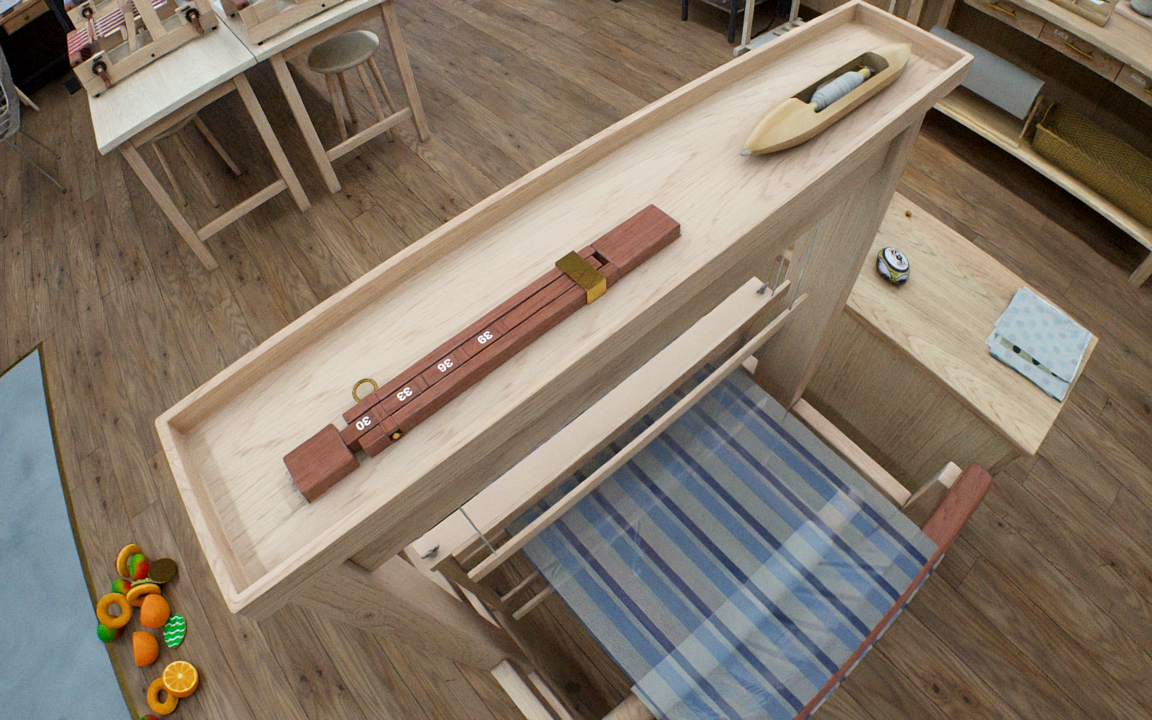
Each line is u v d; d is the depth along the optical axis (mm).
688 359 893
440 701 1334
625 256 402
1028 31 1704
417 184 2392
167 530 1615
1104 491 1453
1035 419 922
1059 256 1964
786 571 771
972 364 997
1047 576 1348
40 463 1765
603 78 2729
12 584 1504
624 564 797
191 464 343
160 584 1493
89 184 2707
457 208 2290
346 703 1333
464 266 426
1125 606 1258
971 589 1365
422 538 763
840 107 472
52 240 2477
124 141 1637
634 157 480
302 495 335
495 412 334
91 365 2002
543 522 674
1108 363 1690
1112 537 1373
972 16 2224
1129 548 1345
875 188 677
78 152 2922
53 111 3314
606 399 862
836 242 784
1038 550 1393
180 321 2087
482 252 432
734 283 554
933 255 1146
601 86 2691
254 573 309
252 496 336
